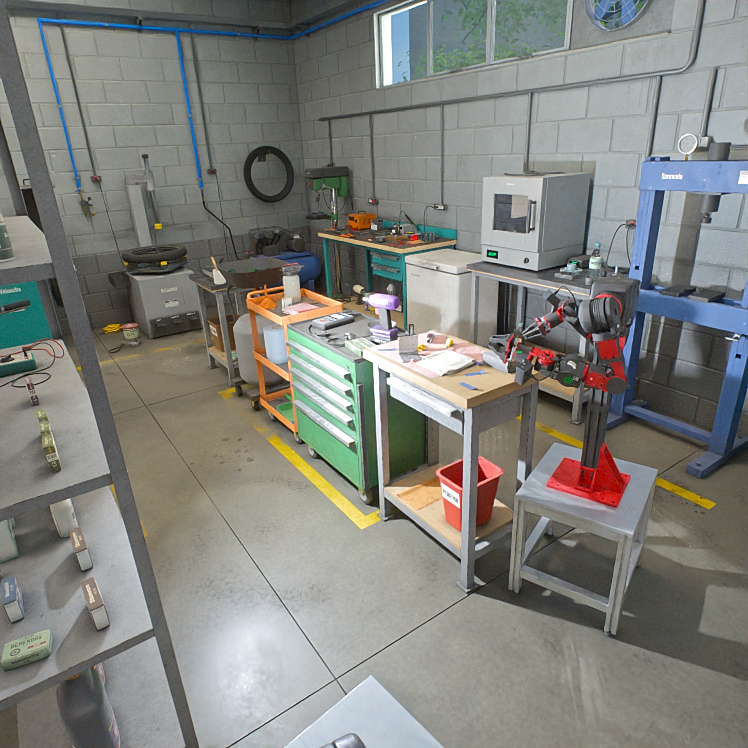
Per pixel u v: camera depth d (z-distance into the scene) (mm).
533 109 3731
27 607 1454
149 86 5394
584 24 3347
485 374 1988
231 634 2030
